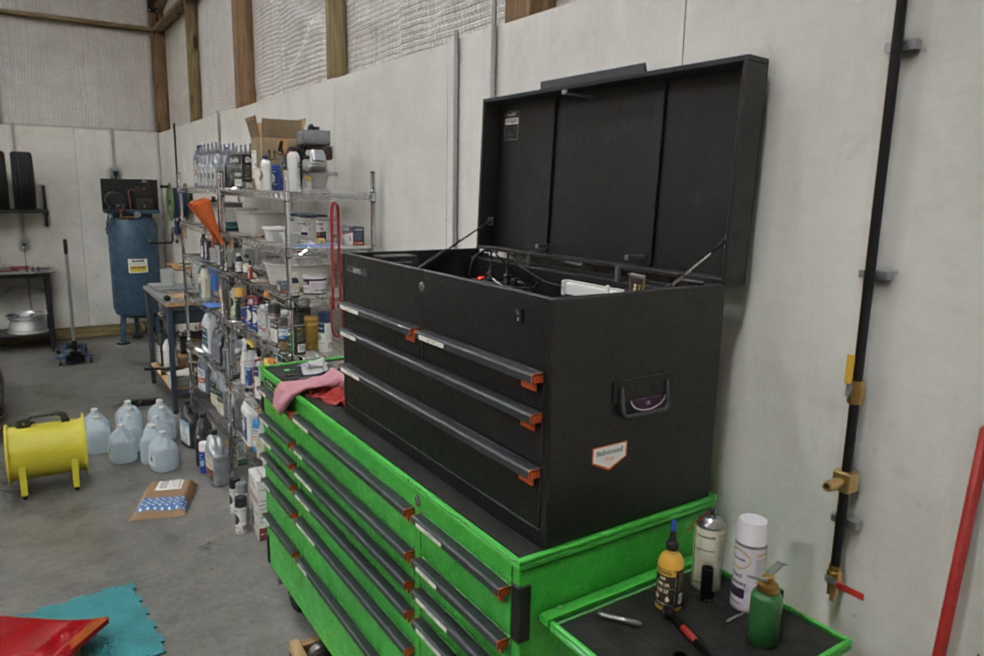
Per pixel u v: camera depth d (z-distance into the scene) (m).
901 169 1.429
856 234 1.517
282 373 2.857
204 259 4.939
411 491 1.842
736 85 1.697
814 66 1.564
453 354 1.740
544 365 1.437
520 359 1.505
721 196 1.749
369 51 3.729
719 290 1.661
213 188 4.284
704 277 1.719
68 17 7.718
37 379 6.558
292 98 4.398
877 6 1.441
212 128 6.164
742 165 1.633
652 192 1.923
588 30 2.150
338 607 2.354
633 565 1.637
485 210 2.544
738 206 1.649
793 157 1.624
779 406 1.709
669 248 1.896
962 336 1.362
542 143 2.325
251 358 4.192
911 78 1.399
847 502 1.549
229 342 4.322
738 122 1.616
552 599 1.510
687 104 1.822
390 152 3.333
